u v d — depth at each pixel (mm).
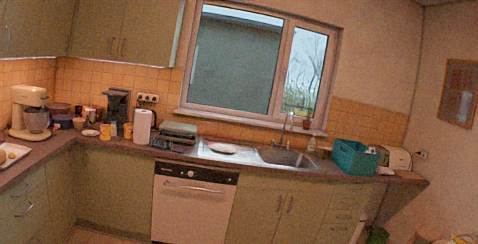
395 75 2364
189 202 1903
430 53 2146
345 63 2312
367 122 2458
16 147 1262
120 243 1969
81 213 1904
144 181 1859
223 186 1886
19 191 1070
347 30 2236
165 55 1899
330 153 2319
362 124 2460
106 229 2022
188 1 2113
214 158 1834
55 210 1501
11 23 1044
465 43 1619
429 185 1998
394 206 2476
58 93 2217
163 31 1855
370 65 2327
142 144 1840
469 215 1401
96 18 1788
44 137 1494
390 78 2369
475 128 1504
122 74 2223
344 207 2018
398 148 2397
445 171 1814
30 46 1297
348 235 2101
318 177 1885
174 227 1952
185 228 1958
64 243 1734
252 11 2260
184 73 2362
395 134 2514
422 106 2268
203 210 1926
